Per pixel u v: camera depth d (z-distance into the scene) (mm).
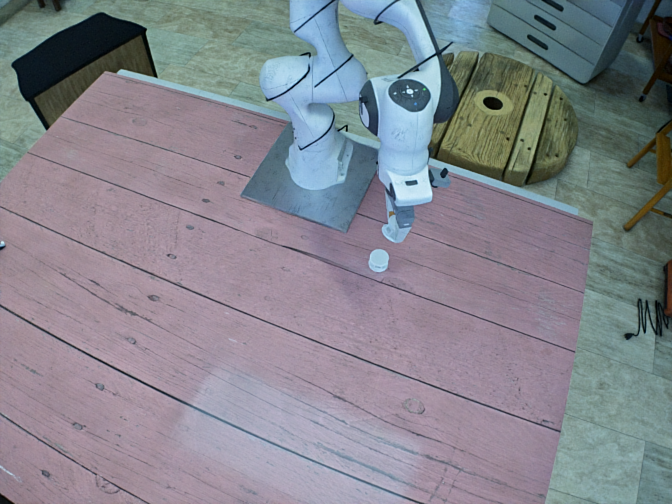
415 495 980
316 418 1060
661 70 2545
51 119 1798
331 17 1020
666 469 1663
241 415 1057
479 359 1143
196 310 1186
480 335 1176
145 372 1098
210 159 1444
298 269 1256
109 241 1282
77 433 1013
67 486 950
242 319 1178
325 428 1049
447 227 1340
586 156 2505
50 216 1320
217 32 2971
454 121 2414
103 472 973
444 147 2325
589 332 1967
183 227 1313
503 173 2410
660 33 2850
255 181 1387
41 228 1297
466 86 2639
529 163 2287
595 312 2017
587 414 1783
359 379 1110
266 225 1324
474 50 2951
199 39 2929
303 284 1234
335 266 1264
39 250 1259
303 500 968
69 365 1095
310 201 1355
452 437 1046
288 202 1351
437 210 1370
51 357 1103
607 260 2160
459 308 1212
